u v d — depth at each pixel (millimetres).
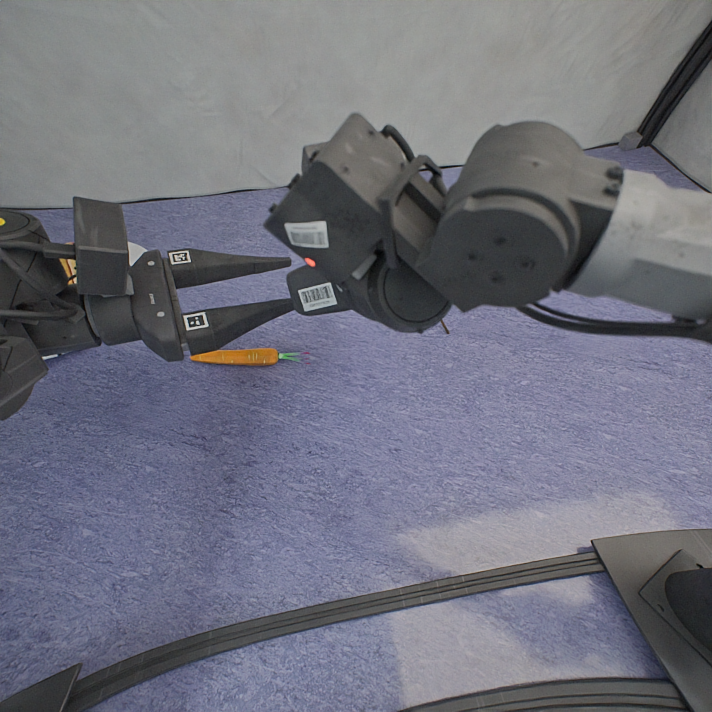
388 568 538
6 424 668
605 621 508
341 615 493
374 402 676
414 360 723
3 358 323
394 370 711
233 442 641
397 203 228
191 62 805
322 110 911
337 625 504
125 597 529
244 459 625
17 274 320
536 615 509
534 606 513
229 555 550
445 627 502
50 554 561
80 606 528
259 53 809
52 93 823
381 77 872
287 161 981
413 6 799
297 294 337
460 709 450
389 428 650
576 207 176
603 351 727
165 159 932
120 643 506
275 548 554
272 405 677
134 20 758
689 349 726
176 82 823
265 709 469
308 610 496
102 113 853
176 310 409
